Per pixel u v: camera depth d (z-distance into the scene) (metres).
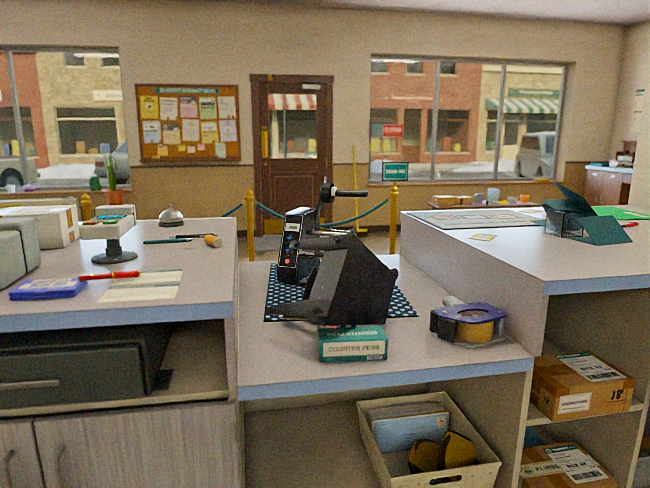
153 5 5.503
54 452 0.856
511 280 1.080
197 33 5.667
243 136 6.065
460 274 1.338
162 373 0.968
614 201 6.417
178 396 0.896
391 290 1.171
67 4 5.333
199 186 6.115
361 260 1.082
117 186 6.093
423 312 1.262
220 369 0.993
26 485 0.861
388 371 0.946
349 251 1.049
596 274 1.004
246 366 0.967
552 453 1.261
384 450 1.319
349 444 1.367
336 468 1.267
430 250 1.548
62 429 0.848
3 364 0.804
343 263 1.030
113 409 1.441
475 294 1.255
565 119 6.962
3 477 0.849
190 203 6.146
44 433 0.843
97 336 0.866
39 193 5.747
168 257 1.147
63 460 0.863
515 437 1.089
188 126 5.897
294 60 5.953
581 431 1.355
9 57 5.504
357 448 1.350
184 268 1.052
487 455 1.173
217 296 0.869
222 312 0.848
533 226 1.536
